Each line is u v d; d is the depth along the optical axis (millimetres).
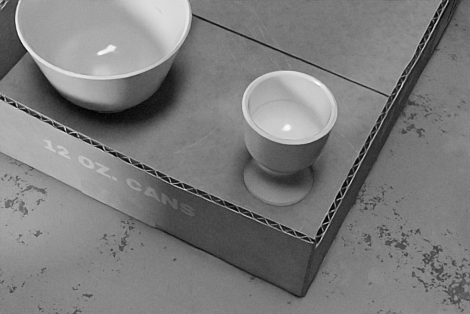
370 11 607
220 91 556
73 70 549
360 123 547
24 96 545
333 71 572
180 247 496
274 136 457
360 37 592
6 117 491
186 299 477
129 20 556
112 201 503
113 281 481
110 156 466
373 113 553
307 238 443
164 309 473
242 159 526
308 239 443
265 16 598
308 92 488
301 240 440
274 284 483
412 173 537
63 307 470
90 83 482
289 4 607
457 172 539
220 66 569
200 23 591
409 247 505
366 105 556
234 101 552
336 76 569
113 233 499
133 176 471
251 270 484
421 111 566
